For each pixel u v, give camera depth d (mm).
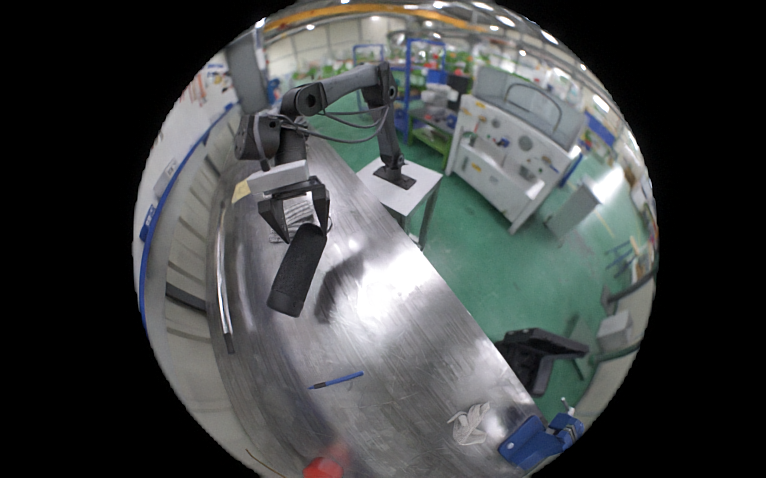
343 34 11255
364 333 347
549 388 764
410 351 329
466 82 2201
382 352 328
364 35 12493
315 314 364
